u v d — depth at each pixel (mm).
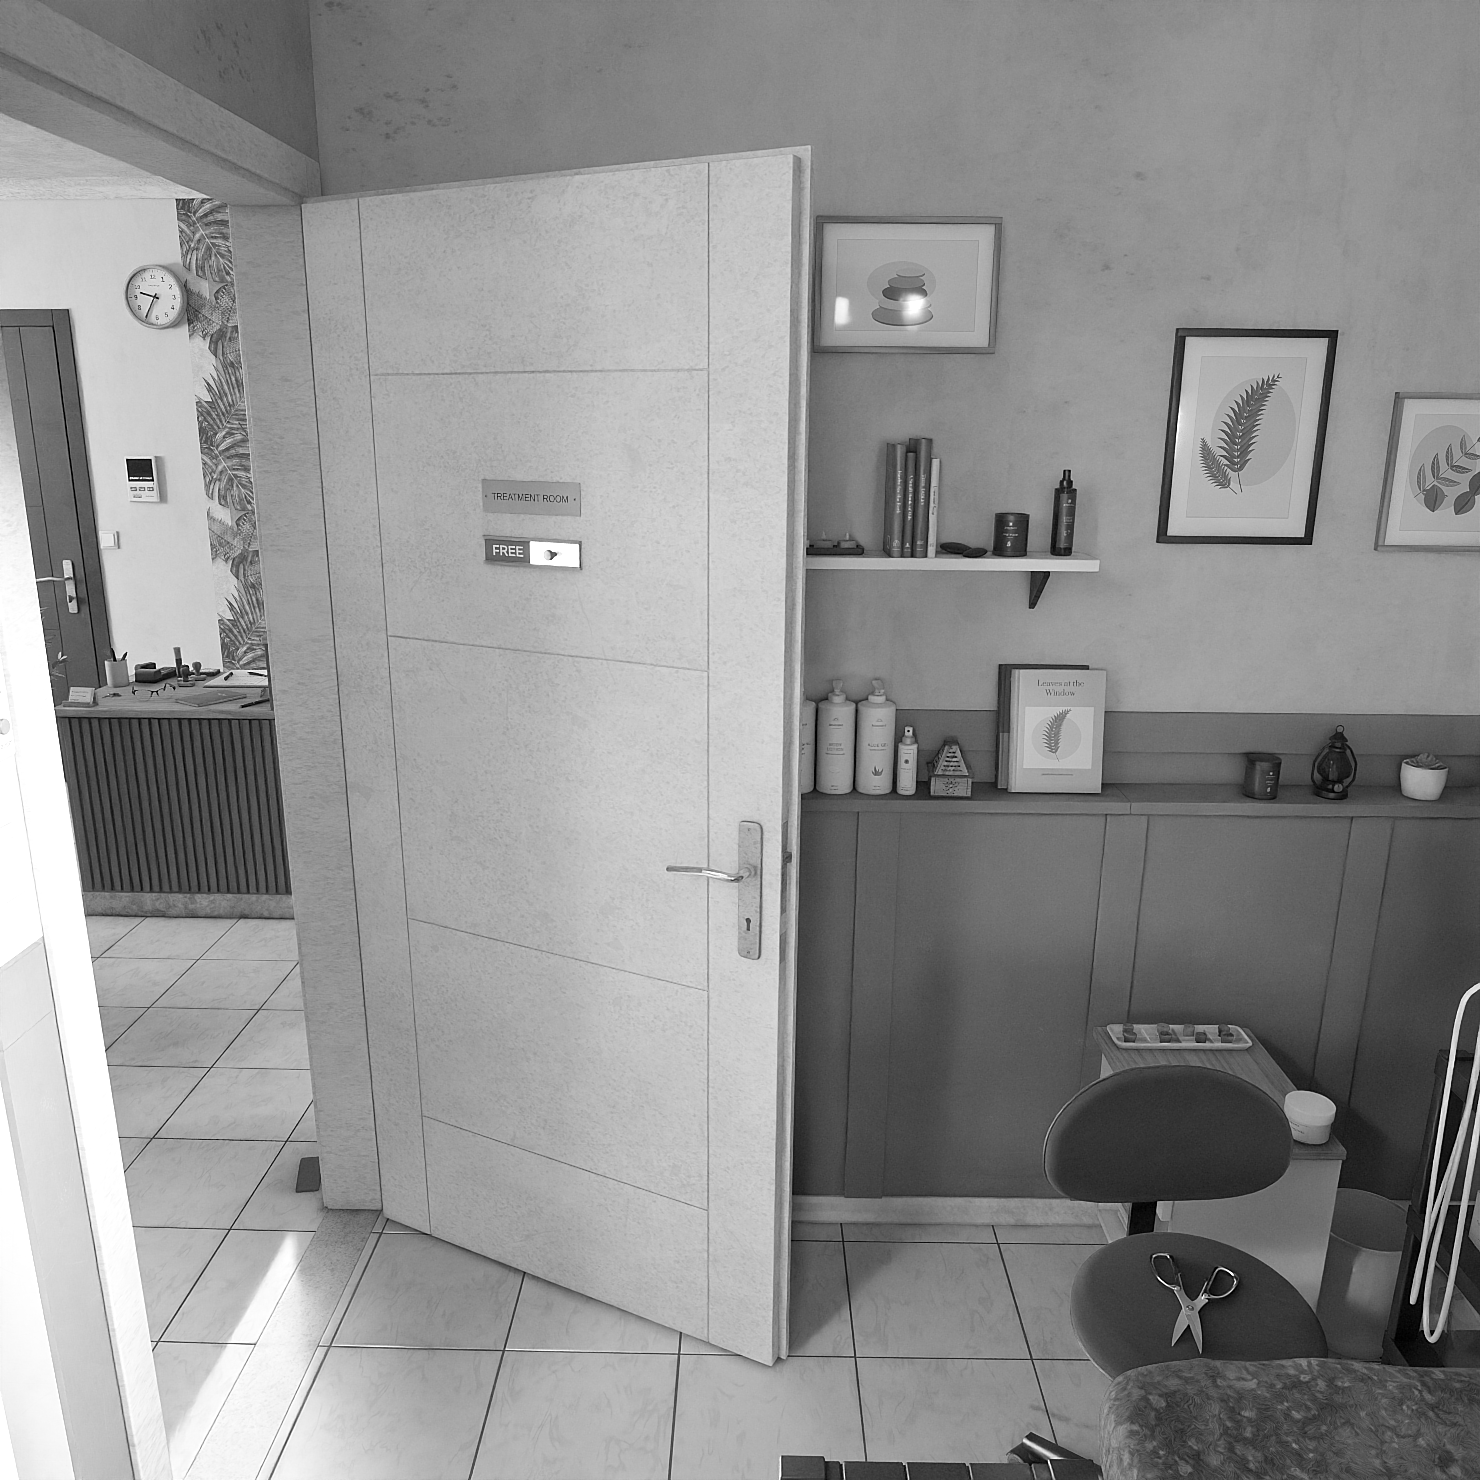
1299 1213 2071
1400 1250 2269
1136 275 2224
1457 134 2150
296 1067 3220
